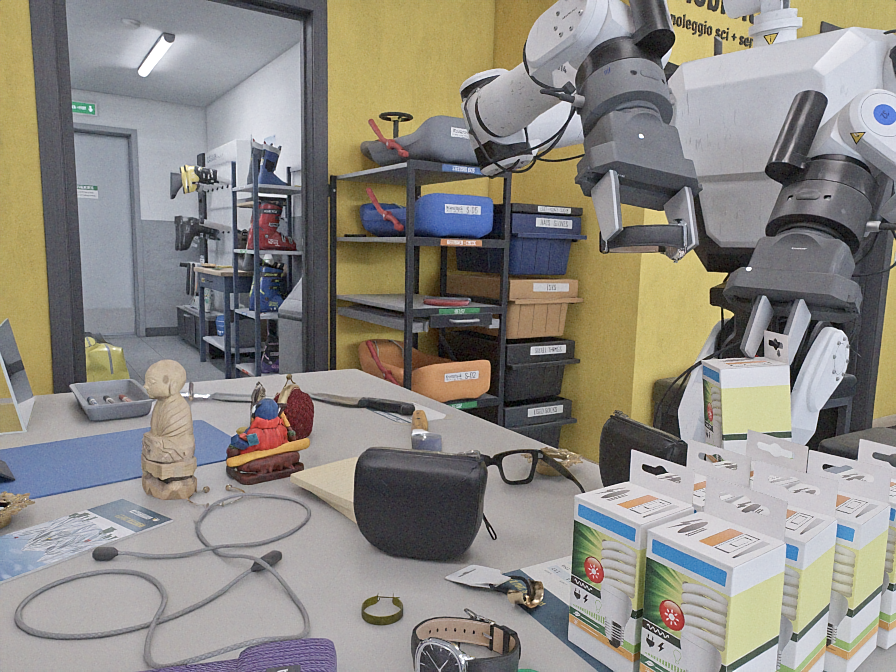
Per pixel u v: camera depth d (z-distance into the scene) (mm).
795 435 902
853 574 473
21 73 2487
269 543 673
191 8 4170
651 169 608
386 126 3300
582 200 3068
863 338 3981
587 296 3071
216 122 6856
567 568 635
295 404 1003
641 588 463
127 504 757
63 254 2614
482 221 2700
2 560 623
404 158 2700
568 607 566
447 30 3417
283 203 5080
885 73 792
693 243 614
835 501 476
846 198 651
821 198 655
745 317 956
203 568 619
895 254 3943
